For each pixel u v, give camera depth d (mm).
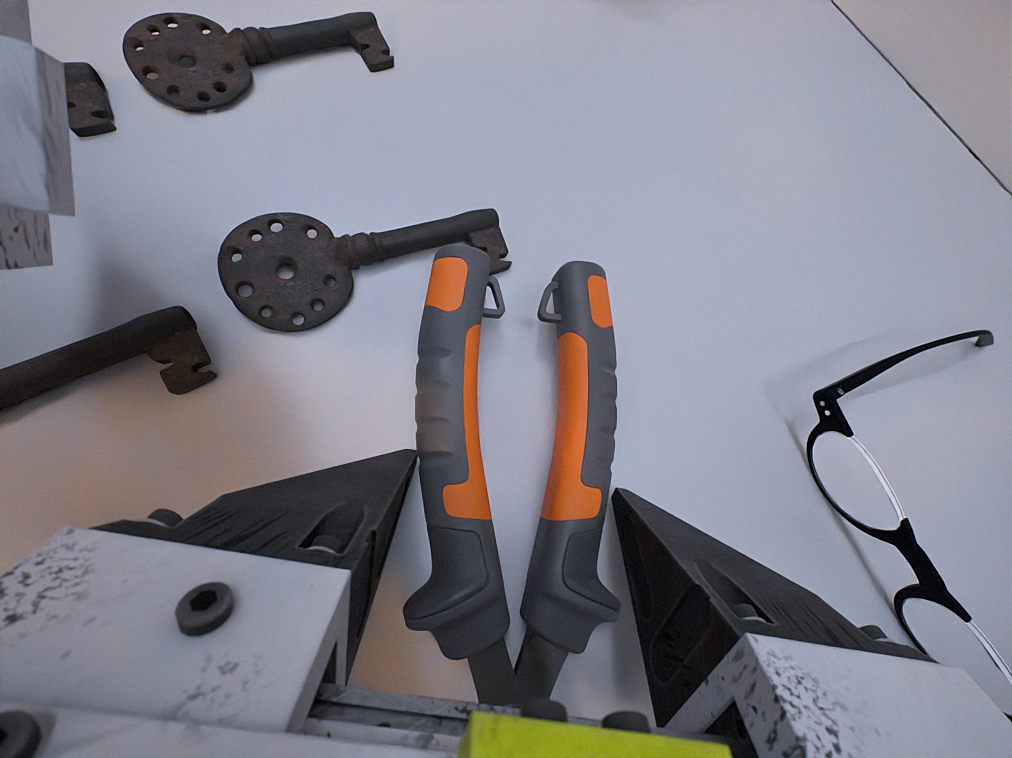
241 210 151
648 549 104
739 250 194
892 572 154
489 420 143
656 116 214
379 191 165
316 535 75
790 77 250
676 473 150
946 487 172
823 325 188
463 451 114
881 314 198
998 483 178
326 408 134
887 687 64
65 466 115
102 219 140
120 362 126
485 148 184
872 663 67
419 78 190
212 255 143
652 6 247
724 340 174
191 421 125
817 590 146
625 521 122
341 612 61
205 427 125
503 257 165
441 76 193
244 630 51
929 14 256
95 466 116
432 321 123
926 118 266
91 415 120
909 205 231
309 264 141
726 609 75
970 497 172
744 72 243
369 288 151
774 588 87
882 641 76
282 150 163
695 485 150
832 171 228
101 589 52
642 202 192
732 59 245
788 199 213
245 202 152
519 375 151
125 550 57
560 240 175
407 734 54
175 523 68
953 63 255
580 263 135
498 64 204
